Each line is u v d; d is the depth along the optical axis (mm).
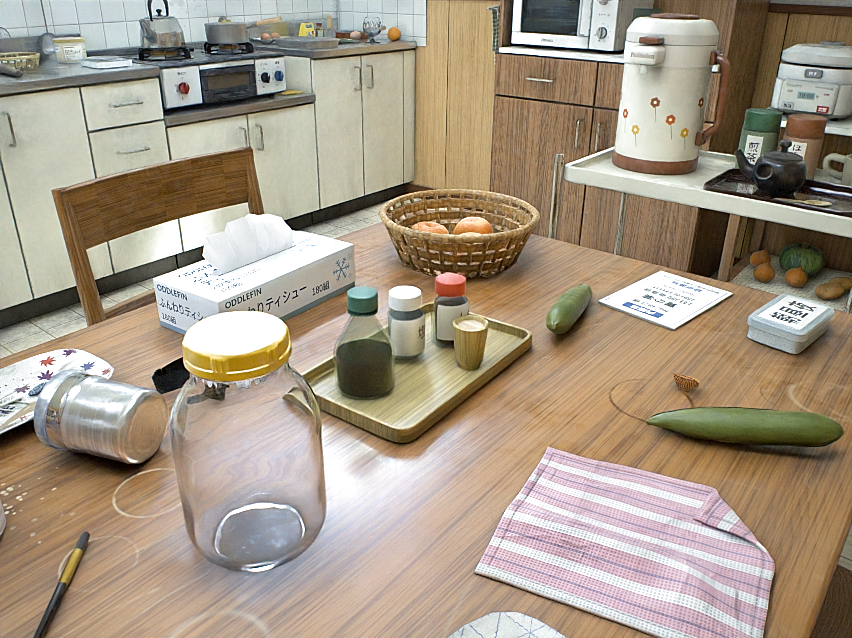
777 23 2635
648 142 1521
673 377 797
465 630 464
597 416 725
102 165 2581
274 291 887
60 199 1086
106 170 2599
